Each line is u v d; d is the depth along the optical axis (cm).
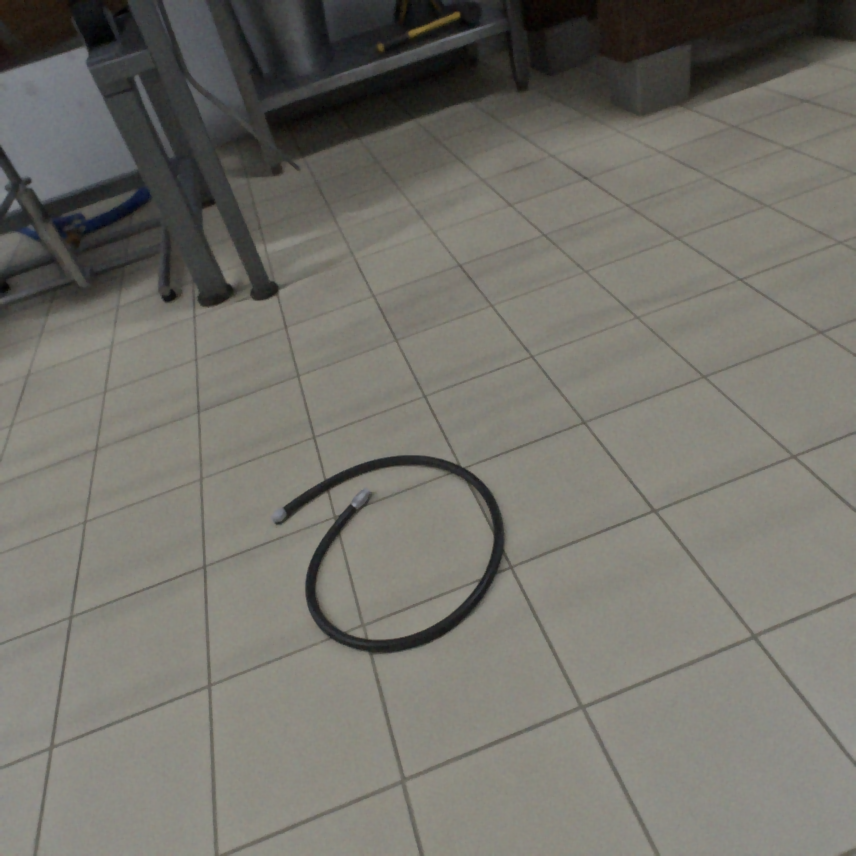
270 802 65.0
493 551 79.6
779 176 132.6
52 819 68.8
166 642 82.1
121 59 113.8
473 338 115.3
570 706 65.3
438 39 195.9
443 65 246.5
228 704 73.9
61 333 154.4
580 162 159.1
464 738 65.3
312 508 93.6
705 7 161.5
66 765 72.9
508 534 82.5
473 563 80.4
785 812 55.0
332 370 117.8
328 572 84.5
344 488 95.1
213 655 79.2
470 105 209.6
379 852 59.6
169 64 116.0
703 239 121.9
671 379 96.4
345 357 120.0
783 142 142.9
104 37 124.7
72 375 138.2
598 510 82.0
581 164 158.1
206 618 83.5
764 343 97.5
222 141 240.9
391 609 78.3
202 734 72.0
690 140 154.2
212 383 123.7
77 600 90.8
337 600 81.0
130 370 134.3
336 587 82.4
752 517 76.4
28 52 132.3
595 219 136.7
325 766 66.4
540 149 170.5
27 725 77.8
